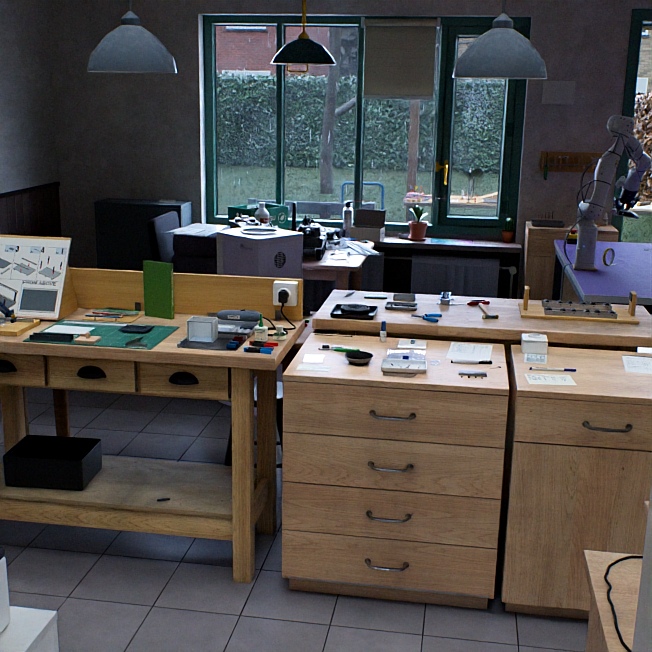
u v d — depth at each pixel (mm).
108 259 6024
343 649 2806
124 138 6056
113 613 2975
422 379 2865
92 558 3320
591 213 4356
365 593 3095
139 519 3195
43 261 3348
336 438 2917
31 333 3124
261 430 3414
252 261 4590
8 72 5466
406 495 2928
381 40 5731
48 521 3256
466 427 2839
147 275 3350
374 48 5750
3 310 3185
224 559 3331
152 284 3349
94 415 4769
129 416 4764
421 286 5888
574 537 2874
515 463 2843
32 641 1777
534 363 3058
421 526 2947
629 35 5412
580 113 5565
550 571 2916
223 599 3069
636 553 2855
